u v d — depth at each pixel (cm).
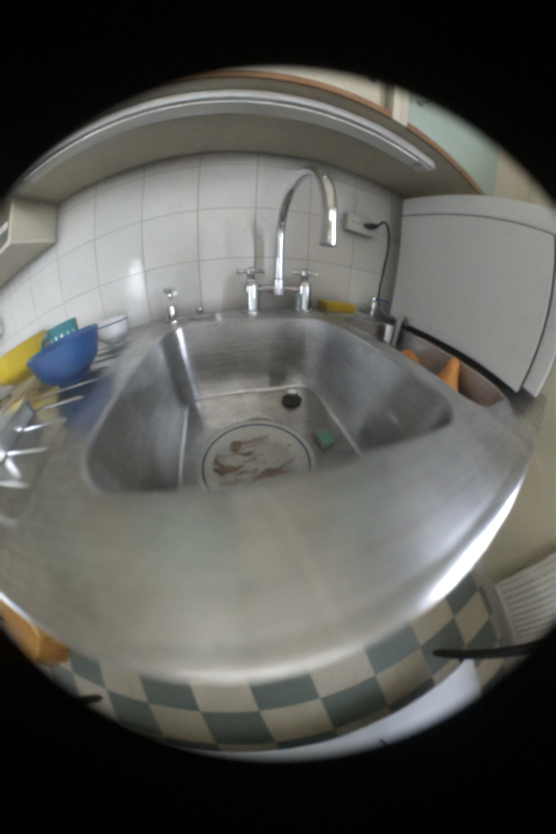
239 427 35.8
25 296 18.2
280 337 43.8
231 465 30.7
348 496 9.1
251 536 7.5
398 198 30.6
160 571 5.6
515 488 7.1
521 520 31.8
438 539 6.5
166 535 7.0
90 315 35.4
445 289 30.5
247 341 42.4
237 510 8.5
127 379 18.8
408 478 9.7
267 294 49.0
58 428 12.3
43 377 14.0
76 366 17.8
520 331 15.5
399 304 47.3
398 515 8.0
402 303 46.0
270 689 22.7
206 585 5.6
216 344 40.8
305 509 8.6
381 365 27.2
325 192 14.0
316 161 22.4
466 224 15.4
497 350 22.3
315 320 42.3
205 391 46.5
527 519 28.6
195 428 38.7
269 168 23.7
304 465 29.7
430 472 9.9
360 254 45.2
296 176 17.4
